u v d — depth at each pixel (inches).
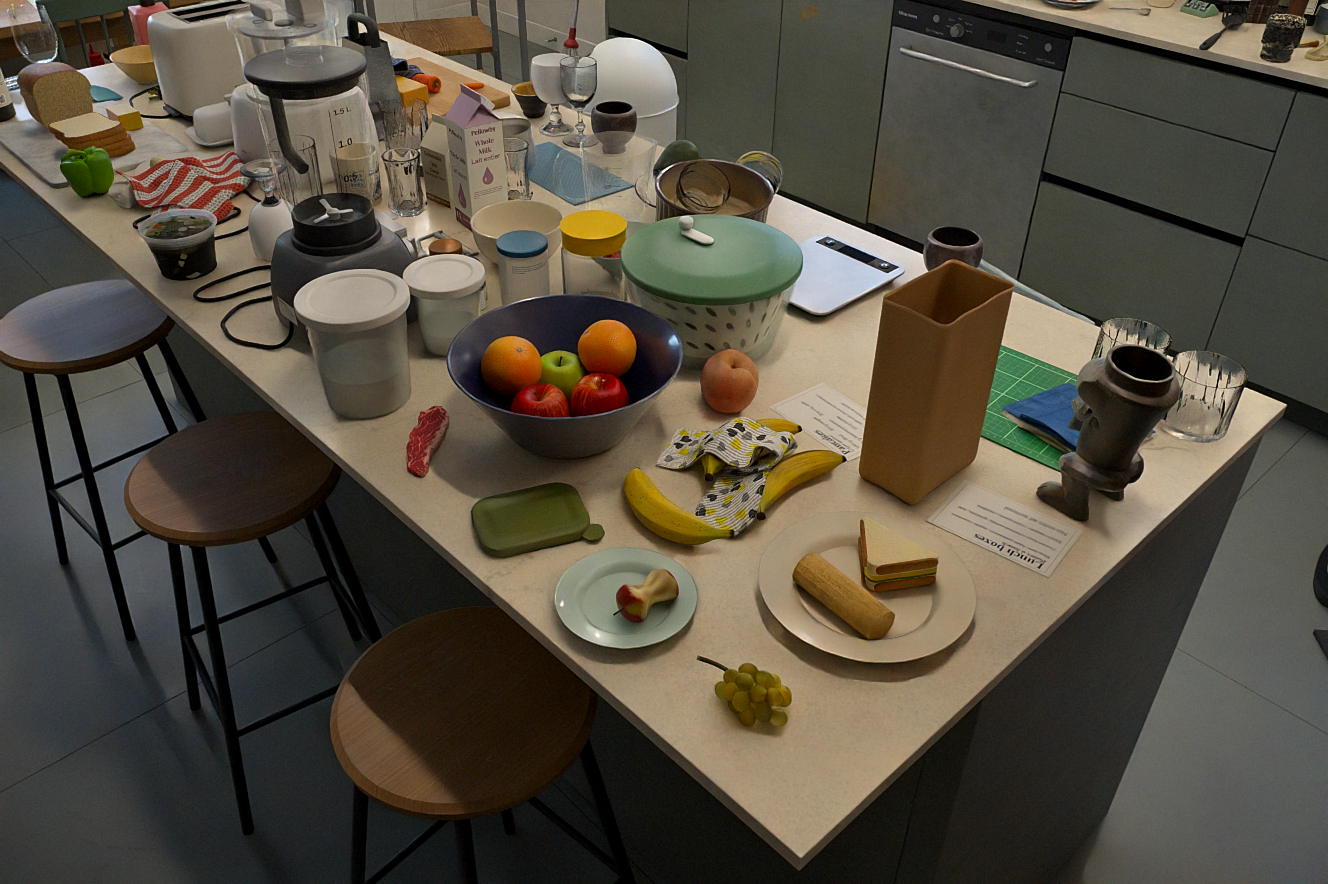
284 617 94.93
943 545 47.85
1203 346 121.37
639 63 132.93
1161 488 52.53
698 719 41.12
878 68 138.00
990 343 49.16
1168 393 46.50
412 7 228.93
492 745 53.12
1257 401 58.59
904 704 41.78
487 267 70.09
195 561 67.33
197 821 78.65
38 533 103.41
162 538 65.82
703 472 53.20
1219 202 113.77
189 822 78.58
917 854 52.26
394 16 227.02
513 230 71.97
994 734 48.16
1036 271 133.09
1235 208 112.83
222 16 88.40
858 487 52.38
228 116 85.51
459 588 81.90
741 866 66.33
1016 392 58.86
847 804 38.19
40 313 86.01
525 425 49.71
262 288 67.60
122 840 77.37
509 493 50.87
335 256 59.62
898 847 53.20
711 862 69.17
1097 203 123.73
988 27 124.79
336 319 52.57
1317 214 107.32
